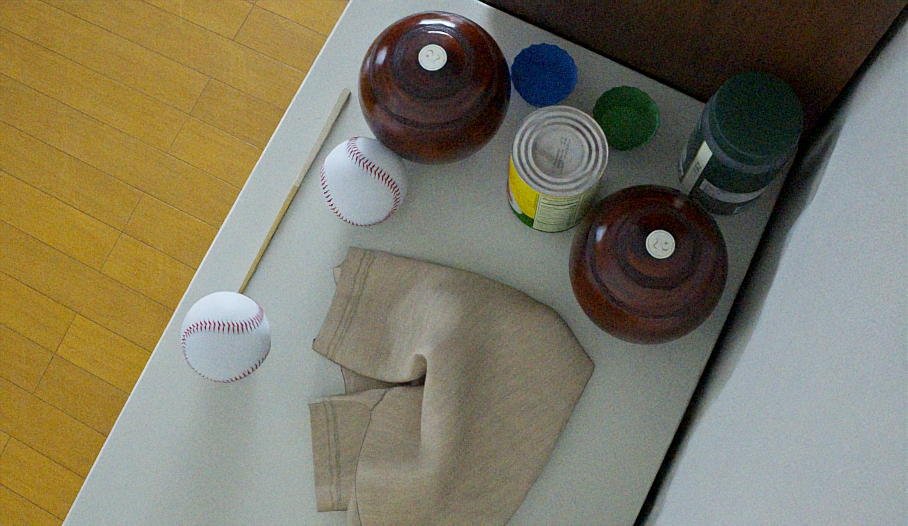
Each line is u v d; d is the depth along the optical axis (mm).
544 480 943
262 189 1007
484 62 917
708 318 973
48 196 1906
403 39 916
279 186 1007
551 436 933
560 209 926
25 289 1867
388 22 1044
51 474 1793
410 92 906
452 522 924
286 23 1975
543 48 1013
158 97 1945
